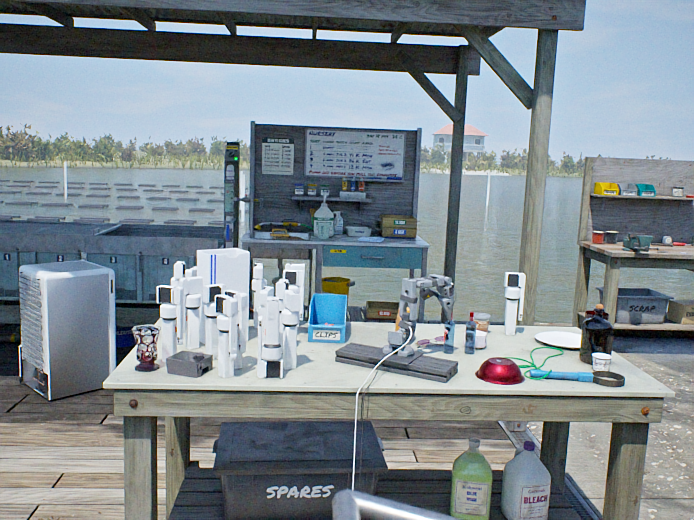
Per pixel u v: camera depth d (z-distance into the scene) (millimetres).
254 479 2329
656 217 5934
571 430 3955
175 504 2476
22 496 2986
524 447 2435
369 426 2688
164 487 3114
